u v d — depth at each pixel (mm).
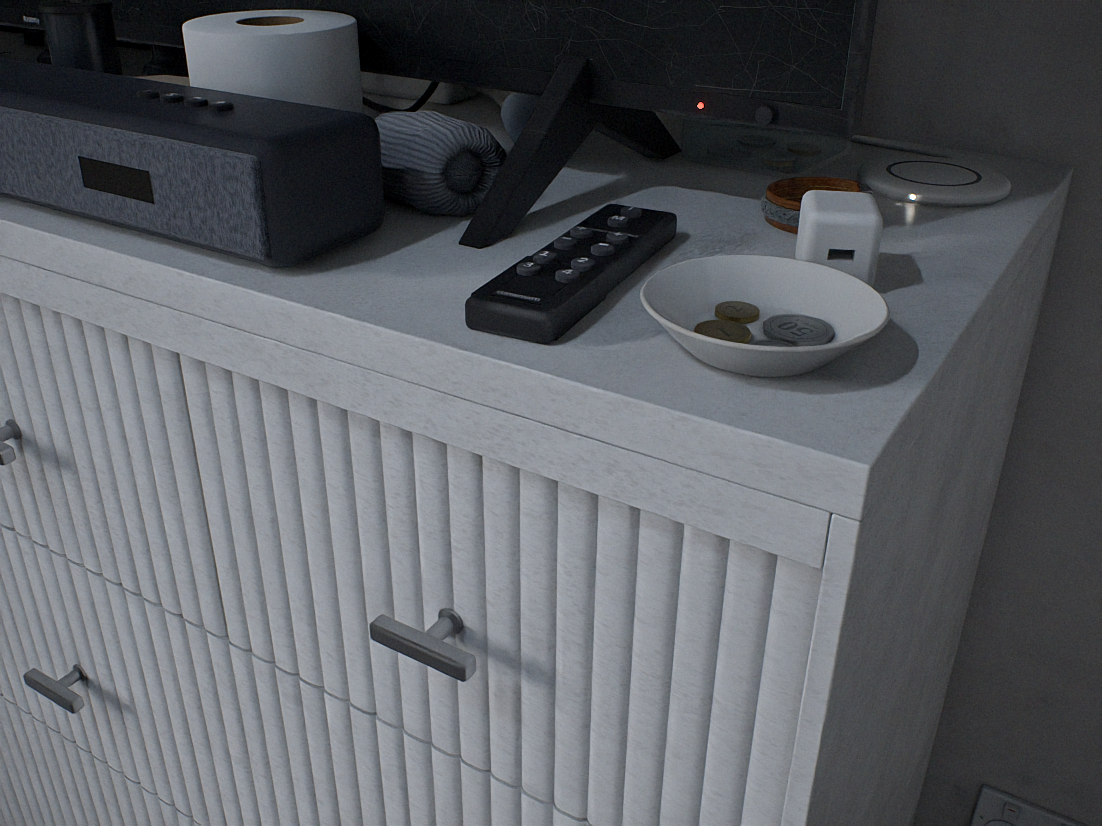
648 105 627
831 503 400
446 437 498
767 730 481
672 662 500
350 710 667
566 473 467
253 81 637
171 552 706
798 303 494
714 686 492
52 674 898
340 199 560
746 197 681
